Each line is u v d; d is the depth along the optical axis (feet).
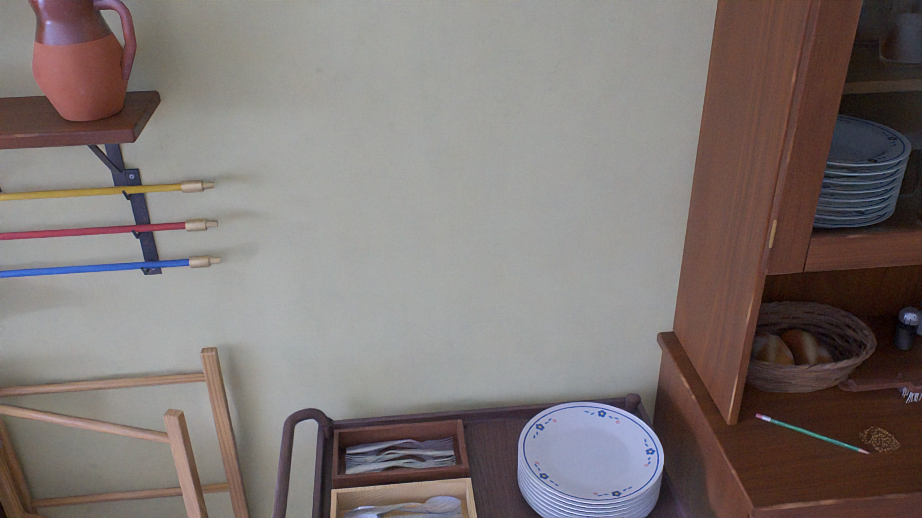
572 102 4.468
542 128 4.525
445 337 5.150
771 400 4.633
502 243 4.858
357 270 4.847
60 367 4.968
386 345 5.133
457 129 4.477
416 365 5.234
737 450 4.292
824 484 4.076
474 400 5.423
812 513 4.080
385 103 4.363
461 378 5.322
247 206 4.574
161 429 5.277
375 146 4.477
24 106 4.008
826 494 4.019
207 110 4.283
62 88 3.656
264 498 5.660
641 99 4.500
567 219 4.823
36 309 4.756
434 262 4.874
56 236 4.407
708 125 4.440
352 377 5.229
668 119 4.575
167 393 5.143
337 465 4.791
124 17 3.642
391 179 4.582
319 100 4.318
